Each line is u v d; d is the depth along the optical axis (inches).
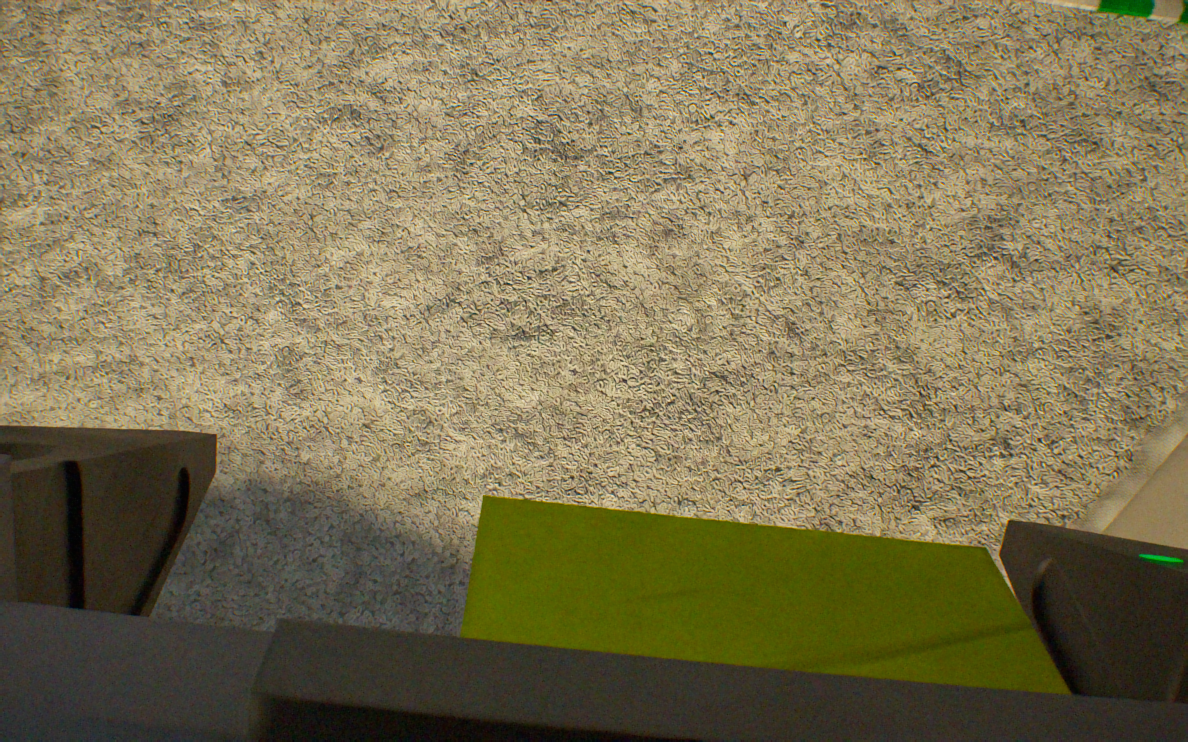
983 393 15.27
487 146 16.07
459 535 16.00
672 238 15.76
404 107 16.22
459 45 16.15
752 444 15.59
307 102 16.38
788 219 15.59
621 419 15.78
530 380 15.93
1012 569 6.33
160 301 16.56
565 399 15.87
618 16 15.90
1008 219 15.27
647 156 15.82
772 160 15.62
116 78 16.70
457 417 16.03
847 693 2.30
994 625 2.58
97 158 16.71
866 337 15.45
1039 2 15.28
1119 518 15.20
